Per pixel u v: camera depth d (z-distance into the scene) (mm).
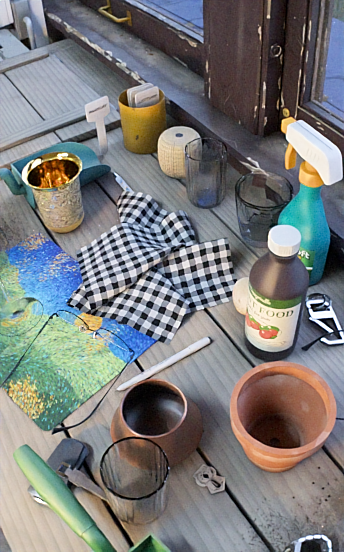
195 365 684
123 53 1145
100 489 574
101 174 923
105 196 907
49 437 625
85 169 877
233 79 881
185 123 975
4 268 805
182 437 566
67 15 1333
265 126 885
